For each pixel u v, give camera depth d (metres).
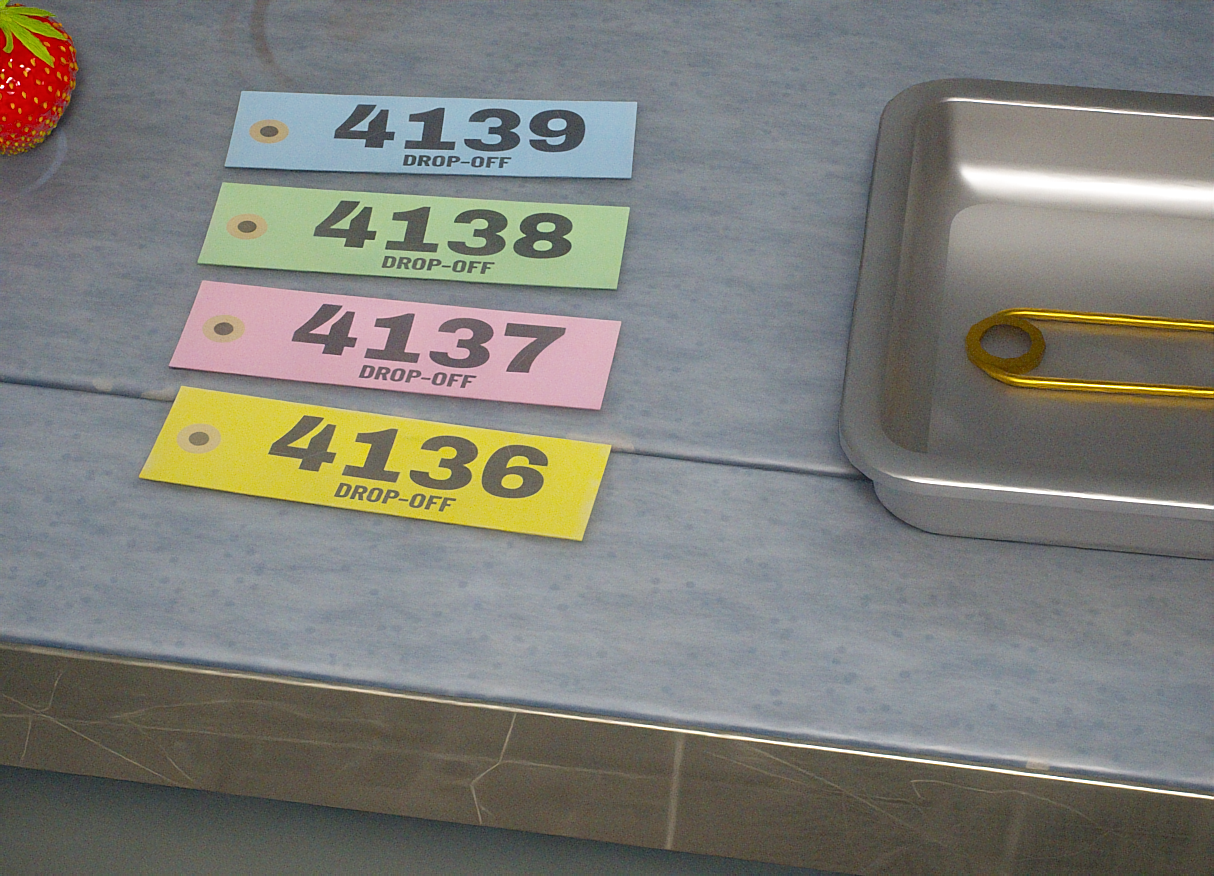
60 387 0.693
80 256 0.722
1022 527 0.646
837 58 0.776
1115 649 0.633
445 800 0.644
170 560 0.651
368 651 0.633
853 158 0.747
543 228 0.727
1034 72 0.771
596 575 0.648
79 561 0.651
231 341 0.699
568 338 0.699
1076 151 0.726
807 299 0.710
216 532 0.657
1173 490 0.629
